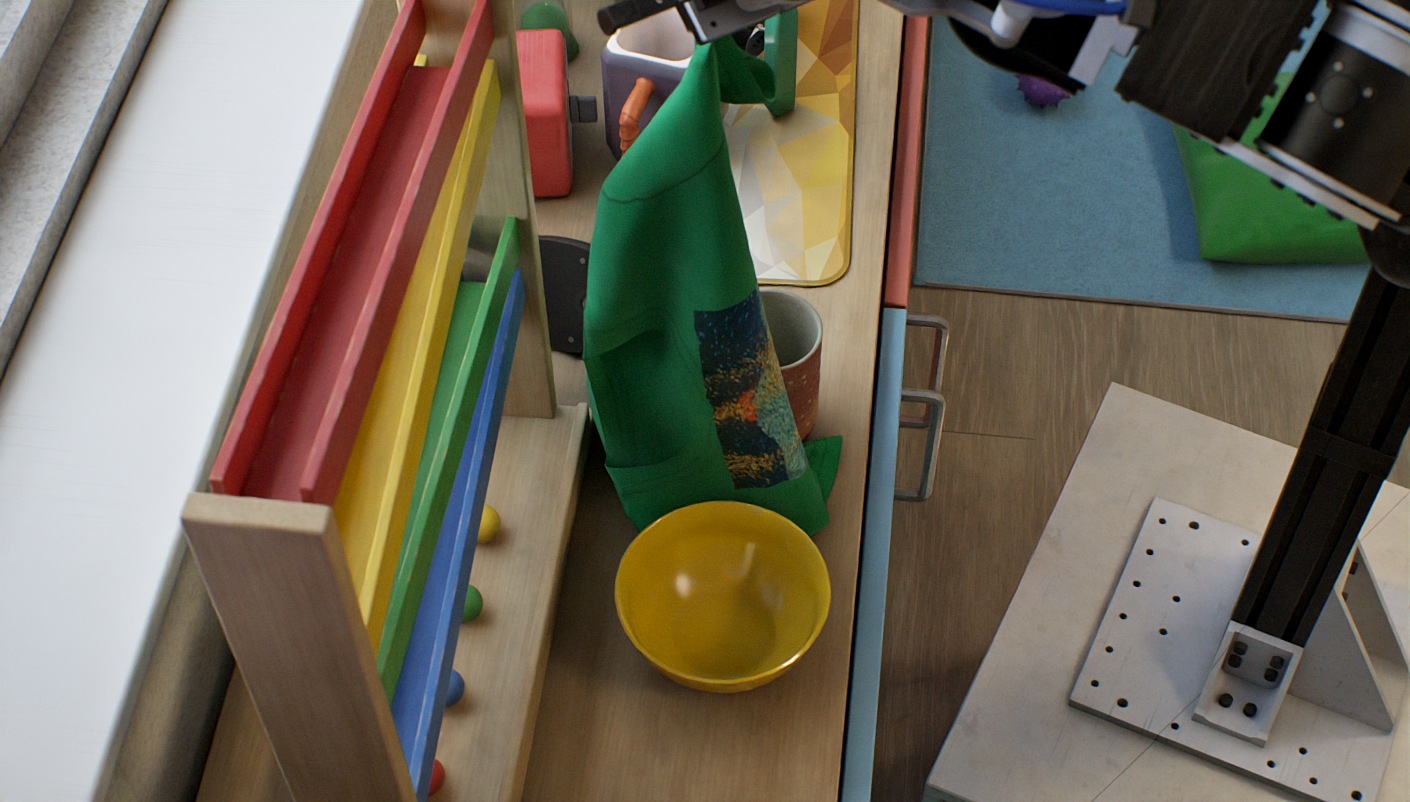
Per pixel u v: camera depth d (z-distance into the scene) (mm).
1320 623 1430
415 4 986
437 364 950
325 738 882
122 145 1229
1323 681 1482
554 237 1312
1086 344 2363
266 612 793
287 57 1277
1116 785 1481
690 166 996
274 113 1244
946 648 2102
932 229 2473
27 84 1221
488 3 990
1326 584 1393
